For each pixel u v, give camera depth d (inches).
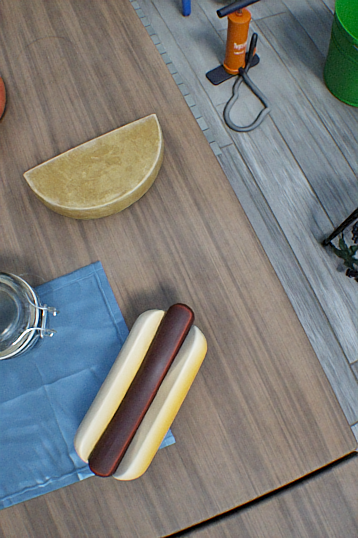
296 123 55.96
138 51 19.07
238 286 16.13
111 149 16.40
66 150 17.77
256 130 55.74
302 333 15.63
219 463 14.52
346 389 47.10
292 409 14.94
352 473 14.29
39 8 20.05
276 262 51.08
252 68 58.44
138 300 16.07
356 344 48.38
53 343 15.68
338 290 50.05
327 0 61.99
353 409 46.50
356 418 46.23
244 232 16.67
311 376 15.22
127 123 18.04
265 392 15.12
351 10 51.54
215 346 15.58
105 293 16.13
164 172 17.39
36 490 14.32
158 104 18.25
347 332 48.76
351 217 45.35
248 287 16.11
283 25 60.56
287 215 52.58
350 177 53.80
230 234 16.66
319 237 51.78
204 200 17.04
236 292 16.07
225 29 60.55
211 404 15.05
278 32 60.18
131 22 19.57
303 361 15.36
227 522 13.98
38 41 19.43
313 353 15.44
